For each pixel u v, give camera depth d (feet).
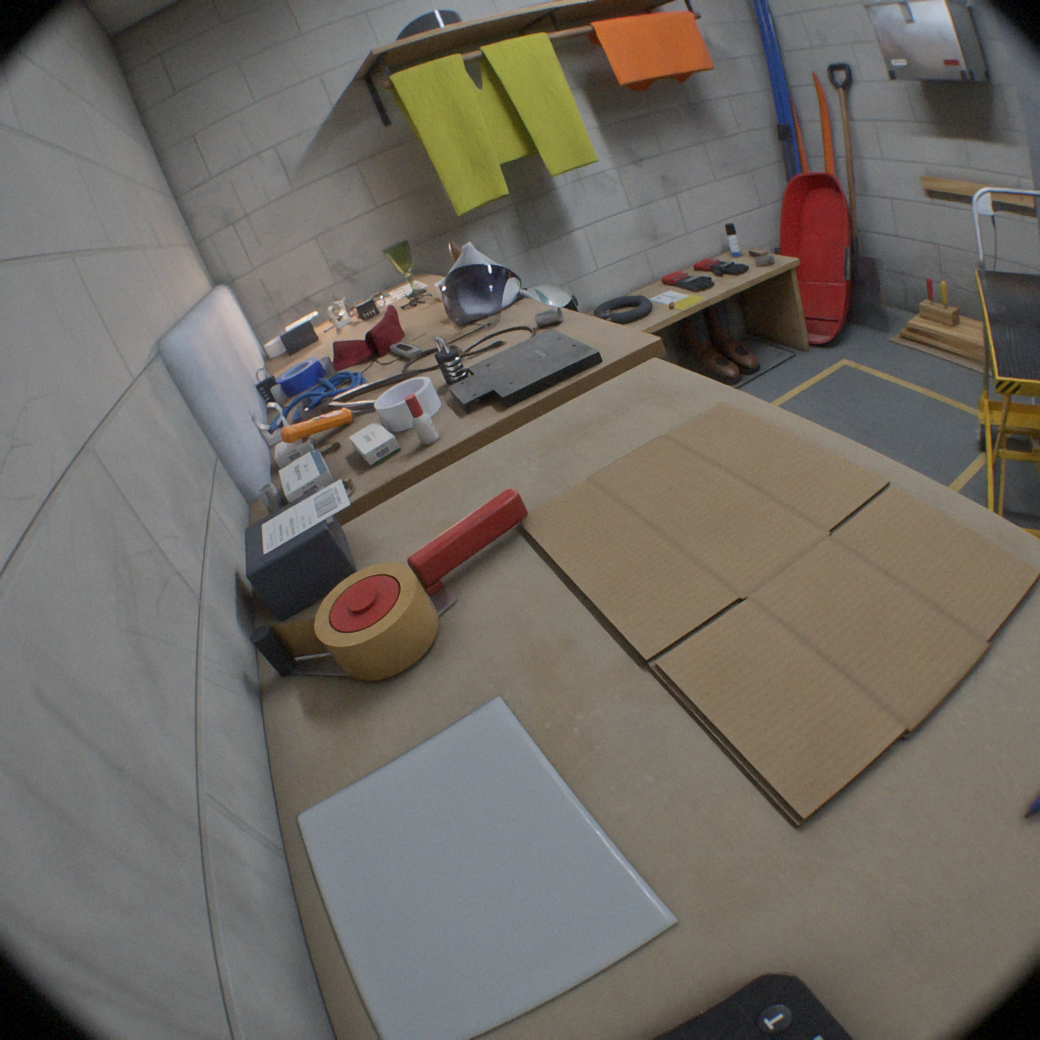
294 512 2.336
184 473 2.348
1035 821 0.756
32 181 1.529
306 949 1.097
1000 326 3.611
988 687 1.046
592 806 1.241
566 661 1.617
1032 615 1.112
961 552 1.337
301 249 6.597
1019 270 5.969
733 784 1.161
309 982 0.995
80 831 0.694
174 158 5.443
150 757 1.056
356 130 6.199
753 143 8.208
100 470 1.514
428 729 1.578
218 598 2.040
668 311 7.443
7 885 0.456
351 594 1.883
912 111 6.026
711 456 2.078
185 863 0.927
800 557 1.569
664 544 1.813
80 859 0.648
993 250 6.229
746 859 1.011
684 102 7.519
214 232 6.064
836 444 1.920
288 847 1.367
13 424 1.075
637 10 6.601
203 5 4.603
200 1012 0.628
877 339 8.128
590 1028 0.817
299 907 1.203
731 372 8.357
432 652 1.819
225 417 3.075
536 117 5.997
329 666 1.898
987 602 1.187
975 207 4.406
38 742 0.722
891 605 1.320
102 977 0.500
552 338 3.412
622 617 1.641
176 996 0.611
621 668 1.533
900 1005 0.622
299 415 4.194
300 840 1.378
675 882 1.028
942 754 0.990
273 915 1.087
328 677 1.877
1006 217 5.686
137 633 1.308
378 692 1.752
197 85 5.129
